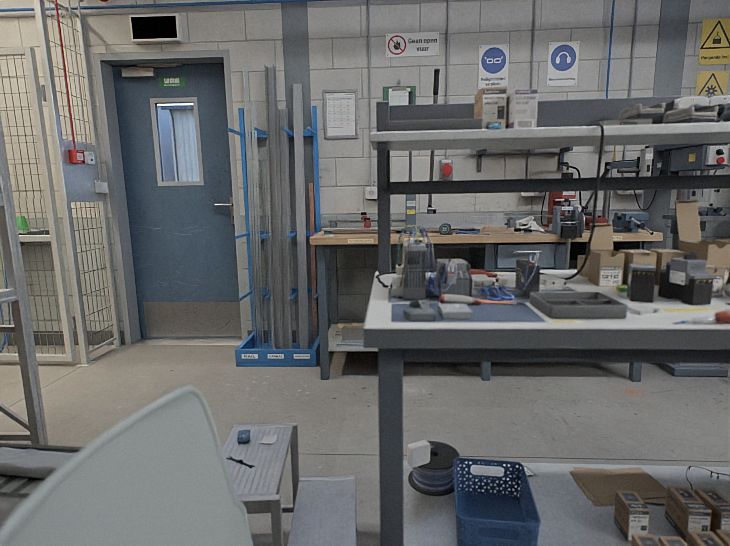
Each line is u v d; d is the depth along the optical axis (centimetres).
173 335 385.2
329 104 332.0
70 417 252.5
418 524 130.4
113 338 364.1
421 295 110.7
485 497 140.3
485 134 115.8
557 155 329.9
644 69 317.4
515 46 319.3
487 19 317.4
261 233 345.6
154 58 333.9
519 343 88.4
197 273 375.1
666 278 108.8
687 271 103.1
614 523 129.8
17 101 344.4
